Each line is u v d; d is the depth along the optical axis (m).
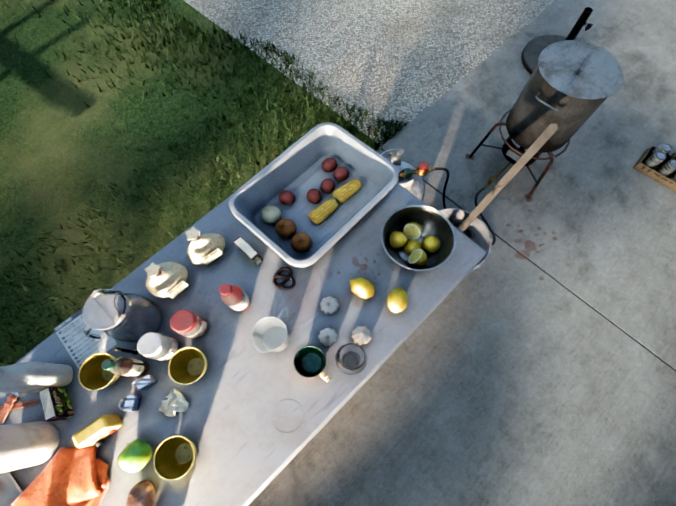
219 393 1.049
